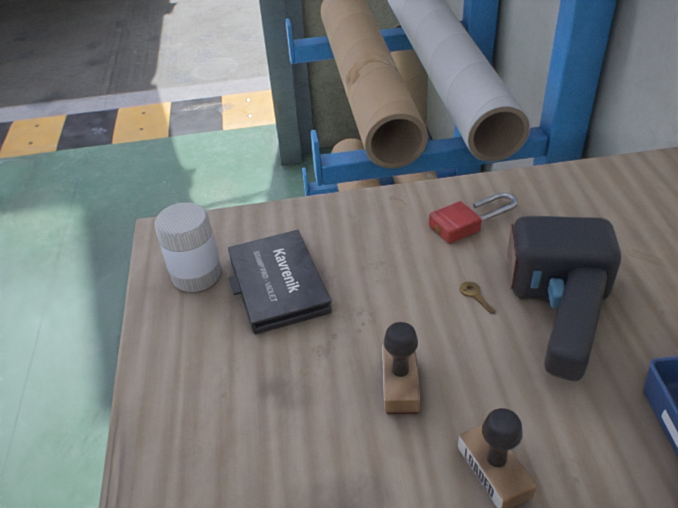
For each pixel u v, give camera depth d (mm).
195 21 3118
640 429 504
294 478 489
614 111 953
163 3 3311
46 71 2802
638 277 625
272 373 563
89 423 1463
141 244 700
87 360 1599
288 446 510
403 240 682
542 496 469
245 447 511
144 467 503
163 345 593
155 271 667
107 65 2814
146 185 2136
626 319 587
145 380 565
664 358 510
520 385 540
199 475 495
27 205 2088
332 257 669
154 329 608
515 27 1276
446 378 549
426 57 1130
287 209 732
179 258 609
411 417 523
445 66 1058
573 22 899
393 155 999
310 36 1979
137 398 551
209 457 506
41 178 2198
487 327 589
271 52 1920
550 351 511
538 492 471
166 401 547
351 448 505
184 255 607
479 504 467
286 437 516
